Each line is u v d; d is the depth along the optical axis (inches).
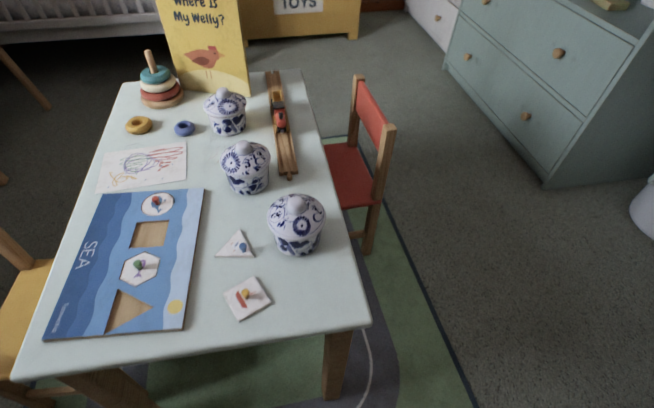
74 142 64.42
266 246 24.87
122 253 24.07
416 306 42.75
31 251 48.44
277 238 23.36
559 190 56.00
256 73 41.30
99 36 73.33
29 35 71.20
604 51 43.43
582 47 46.28
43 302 22.06
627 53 40.77
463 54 72.92
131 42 92.31
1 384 29.43
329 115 69.97
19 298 31.62
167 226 25.89
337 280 23.05
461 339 40.25
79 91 76.18
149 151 31.79
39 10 67.34
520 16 56.30
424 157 61.42
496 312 42.41
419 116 69.67
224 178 29.49
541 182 57.22
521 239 49.62
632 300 43.40
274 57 86.52
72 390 32.13
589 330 40.91
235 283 22.92
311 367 38.08
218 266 23.78
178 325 20.69
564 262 47.08
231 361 38.52
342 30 90.73
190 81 37.90
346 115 69.96
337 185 41.10
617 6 44.72
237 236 25.22
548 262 47.08
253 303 21.76
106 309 21.36
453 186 56.66
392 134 33.00
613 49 42.31
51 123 68.37
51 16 69.44
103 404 26.31
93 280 22.69
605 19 43.25
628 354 39.09
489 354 39.13
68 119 69.25
